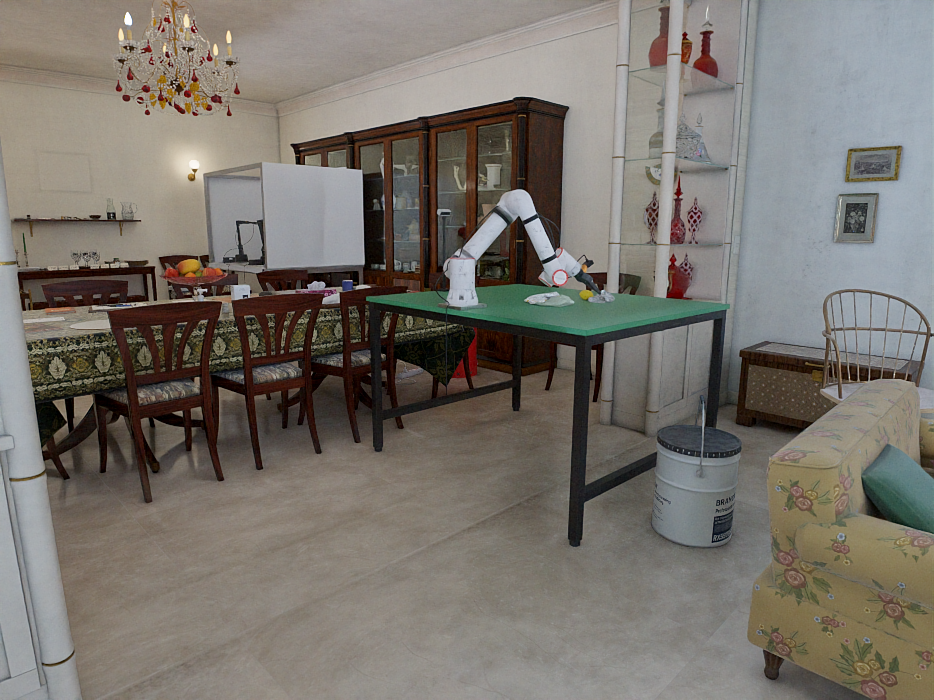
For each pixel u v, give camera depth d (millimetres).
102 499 2697
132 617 1870
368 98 6879
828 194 3681
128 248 7288
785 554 1506
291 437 3547
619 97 3431
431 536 2407
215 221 6594
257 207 6907
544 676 1641
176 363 2768
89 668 1641
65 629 1450
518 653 1733
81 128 6749
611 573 2147
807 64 3662
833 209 3672
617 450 3366
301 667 1667
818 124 3666
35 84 6370
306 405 3289
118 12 4705
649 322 2438
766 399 3665
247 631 1816
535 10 4721
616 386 3769
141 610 1906
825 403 3425
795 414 3553
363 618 1888
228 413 4001
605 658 1711
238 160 8101
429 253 5731
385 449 3365
